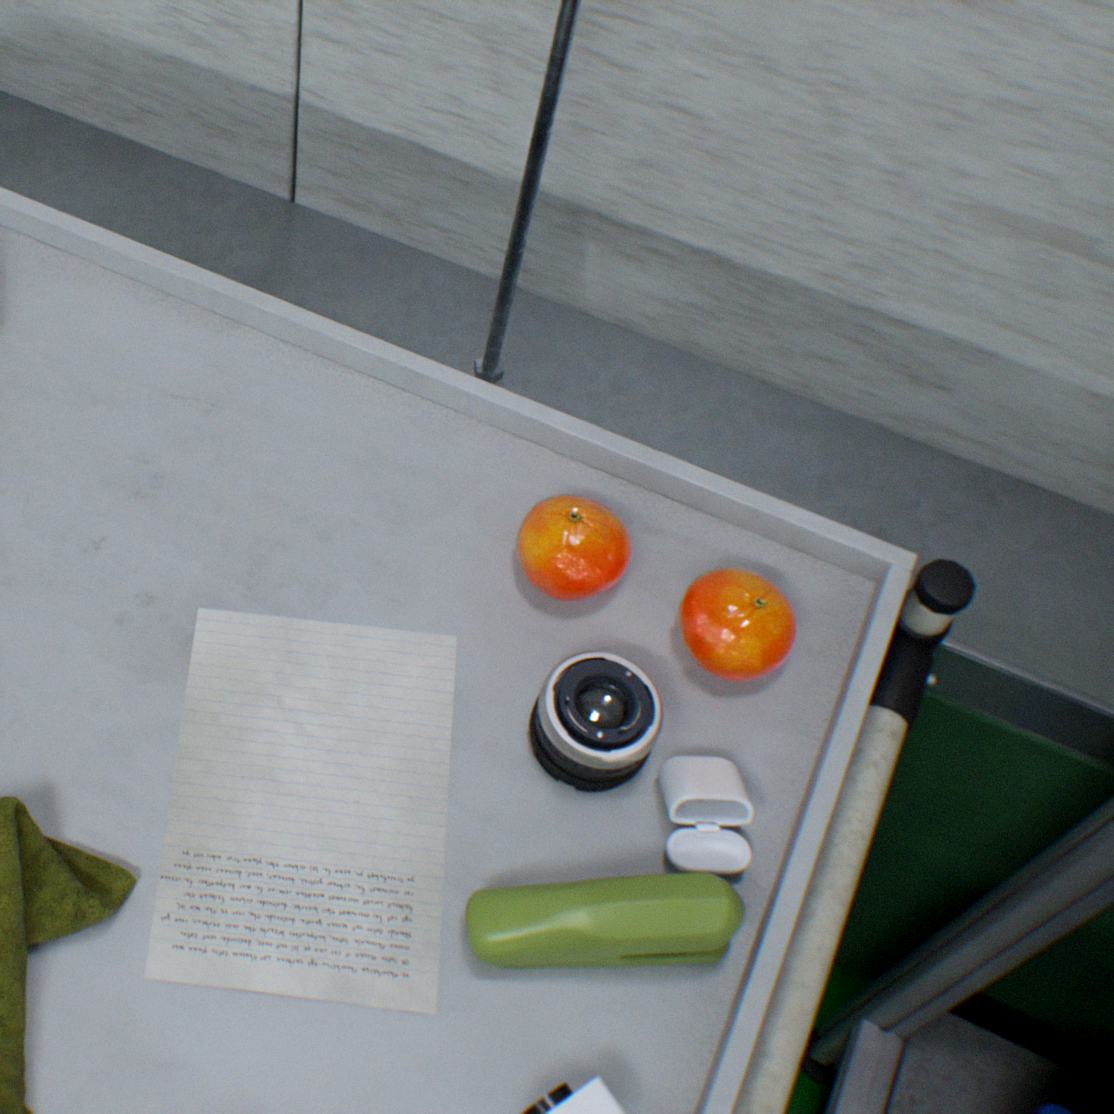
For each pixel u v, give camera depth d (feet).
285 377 3.354
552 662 3.009
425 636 3.039
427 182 4.181
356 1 3.806
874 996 5.041
